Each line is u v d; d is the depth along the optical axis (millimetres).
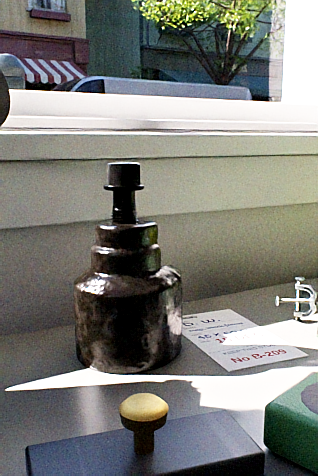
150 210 537
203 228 594
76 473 233
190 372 367
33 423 301
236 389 342
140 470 235
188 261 591
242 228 624
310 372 367
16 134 437
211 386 346
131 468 237
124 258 359
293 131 637
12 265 487
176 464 239
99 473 233
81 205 496
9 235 480
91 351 368
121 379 357
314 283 595
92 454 247
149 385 348
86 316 364
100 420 304
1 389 343
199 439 259
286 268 675
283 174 623
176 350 390
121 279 359
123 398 330
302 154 636
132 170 362
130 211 371
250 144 568
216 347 410
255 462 248
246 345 414
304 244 684
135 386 347
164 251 572
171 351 382
